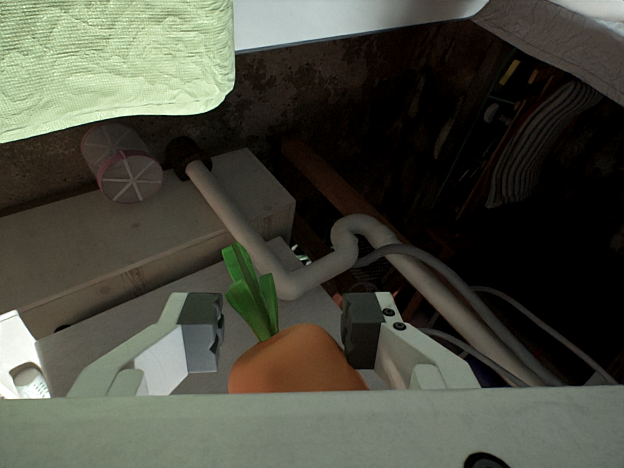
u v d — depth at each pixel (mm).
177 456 61
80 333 946
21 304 873
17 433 63
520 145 1655
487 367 2331
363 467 61
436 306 1005
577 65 728
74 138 1029
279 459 62
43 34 205
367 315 110
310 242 1645
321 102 1493
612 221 2281
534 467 62
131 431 65
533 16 763
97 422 66
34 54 209
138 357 91
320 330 116
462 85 1627
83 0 204
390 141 1985
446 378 88
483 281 2130
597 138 2207
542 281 2183
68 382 870
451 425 68
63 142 1020
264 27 301
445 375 89
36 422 65
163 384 102
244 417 68
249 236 1022
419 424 68
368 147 1901
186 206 1142
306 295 1116
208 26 235
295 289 942
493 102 1720
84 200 1098
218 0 230
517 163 1727
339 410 70
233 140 1360
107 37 220
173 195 1163
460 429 68
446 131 1757
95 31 216
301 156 1425
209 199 1114
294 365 103
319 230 2093
